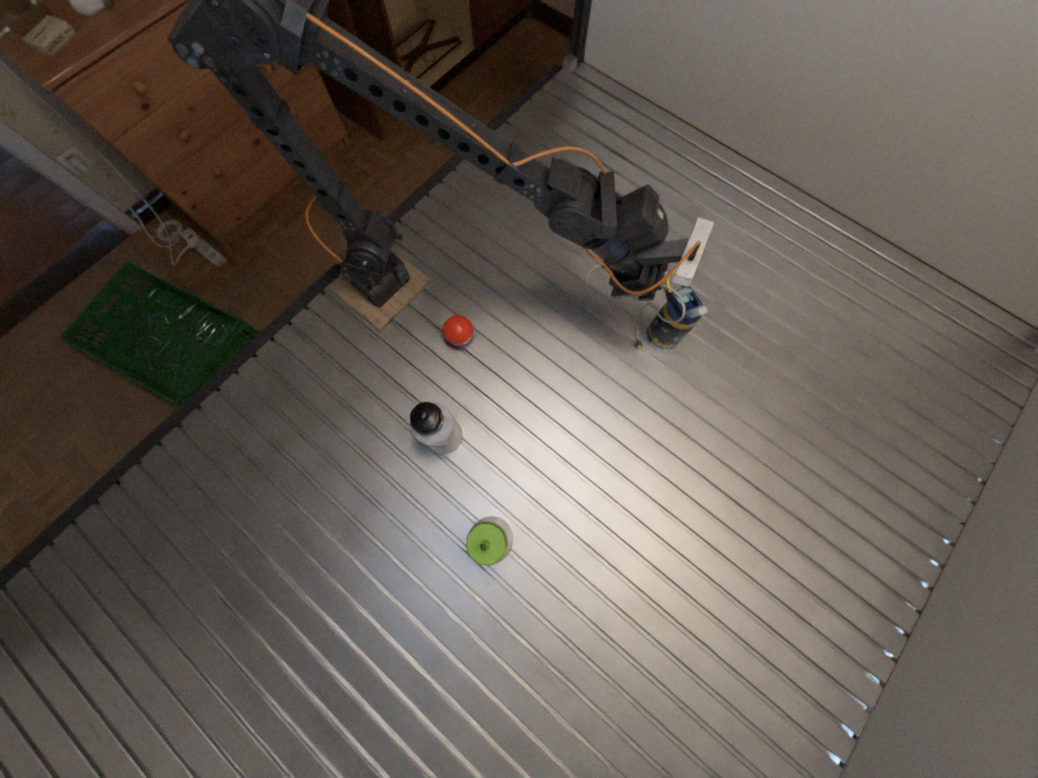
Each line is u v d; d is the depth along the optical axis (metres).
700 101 1.017
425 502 0.808
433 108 0.479
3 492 1.635
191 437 0.856
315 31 0.416
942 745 0.597
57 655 0.742
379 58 0.452
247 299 1.875
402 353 0.896
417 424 0.668
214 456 0.833
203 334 1.811
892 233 0.959
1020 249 0.829
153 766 0.688
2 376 1.771
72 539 0.789
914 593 0.762
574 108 1.098
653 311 0.925
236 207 1.834
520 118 1.083
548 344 0.902
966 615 0.686
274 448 0.838
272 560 0.789
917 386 0.876
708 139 1.063
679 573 0.772
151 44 1.303
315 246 1.954
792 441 0.842
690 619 0.750
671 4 0.903
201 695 0.717
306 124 1.852
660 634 0.743
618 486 0.817
